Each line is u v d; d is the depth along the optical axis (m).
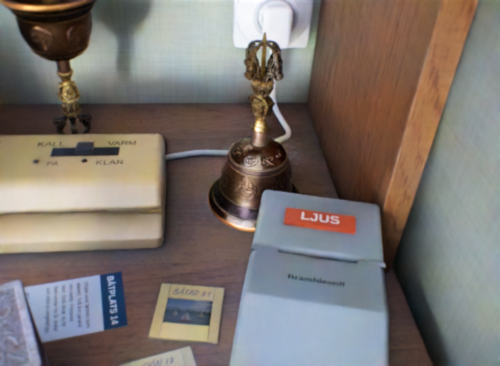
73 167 0.429
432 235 0.416
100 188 0.417
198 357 0.368
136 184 0.420
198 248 0.450
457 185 0.375
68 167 0.428
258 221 0.368
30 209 0.412
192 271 0.429
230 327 0.389
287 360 0.291
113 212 0.436
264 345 0.296
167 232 0.463
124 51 0.593
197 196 0.503
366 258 0.344
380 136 0.392
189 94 0.635
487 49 0.333
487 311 0.340
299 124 0.613
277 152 0.459
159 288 0.414
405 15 0.342
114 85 0.618
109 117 0.604
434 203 0.411
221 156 0.556
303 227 0.364
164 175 0.487
